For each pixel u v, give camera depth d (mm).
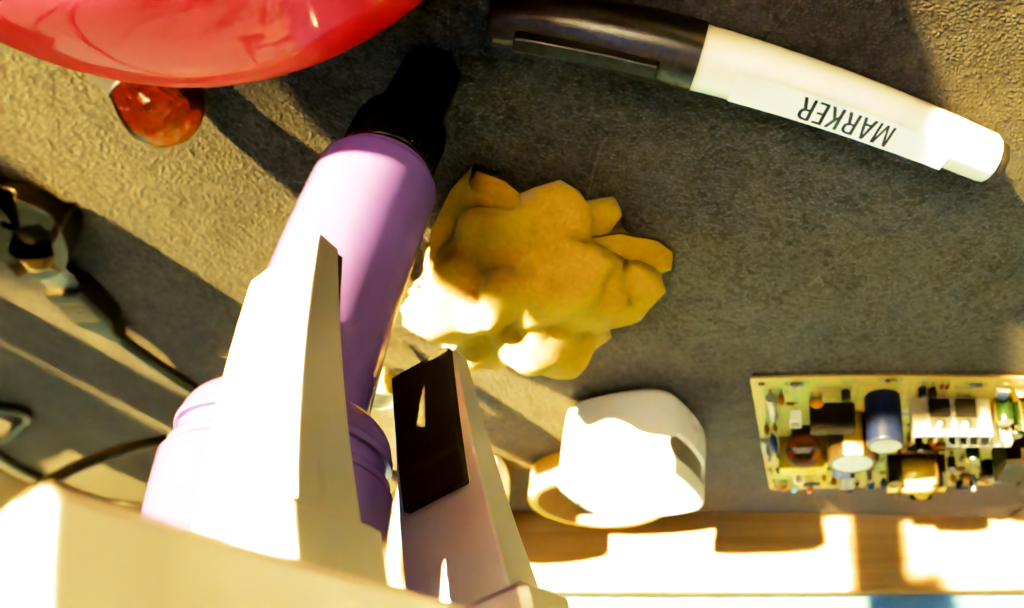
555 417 310
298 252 74
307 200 91
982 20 129
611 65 116
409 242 108
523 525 436
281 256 87
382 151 99
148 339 181
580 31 109
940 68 144
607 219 177
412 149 107
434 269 168
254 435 62
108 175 109
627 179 172
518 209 159
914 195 190
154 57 58
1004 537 520
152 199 124
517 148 152
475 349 201
